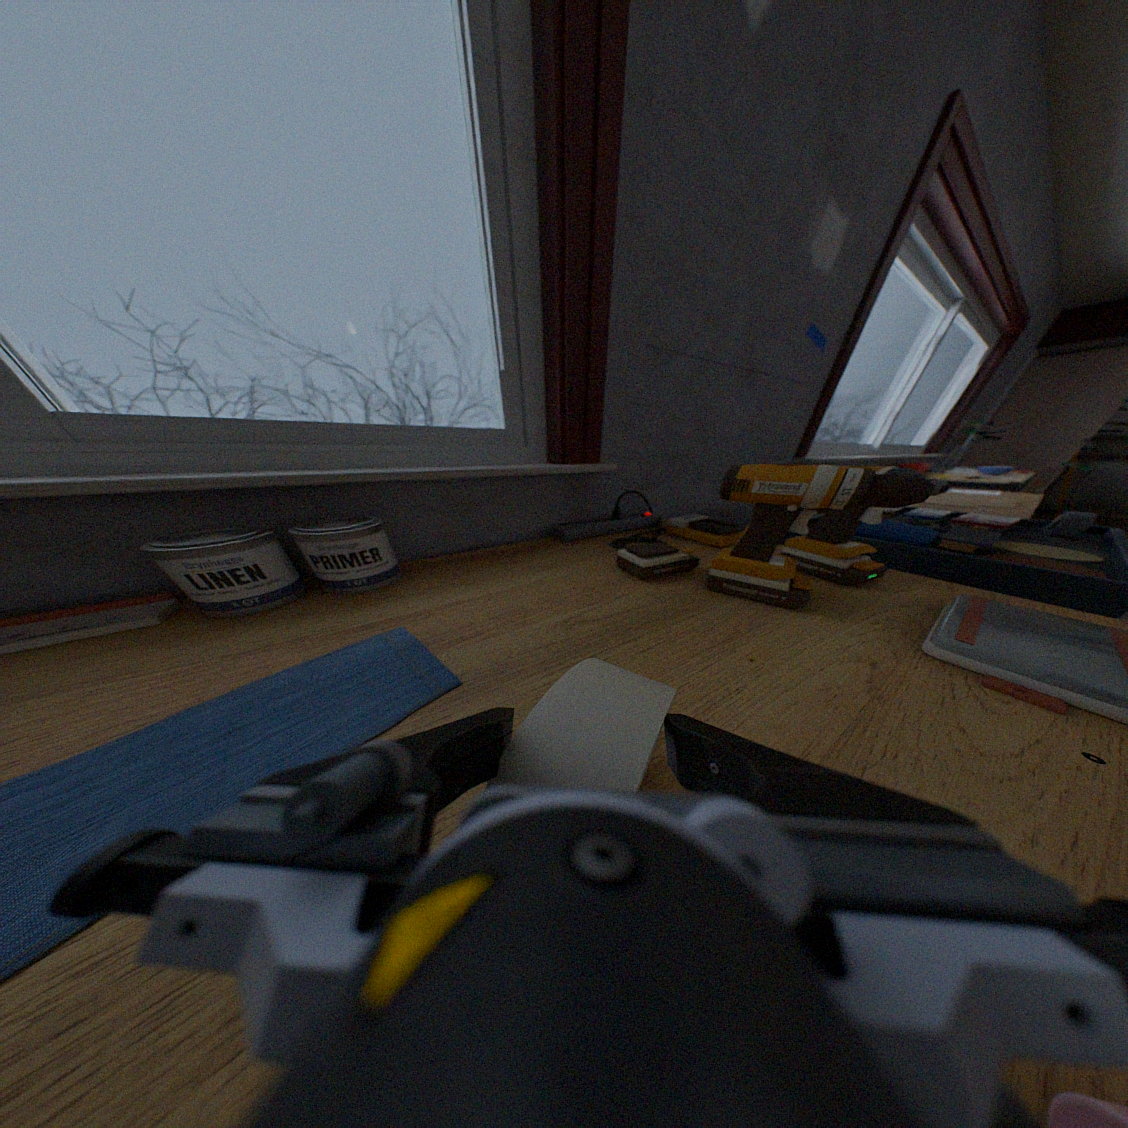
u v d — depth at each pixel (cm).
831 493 31.0
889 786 18.2
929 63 64.6
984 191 95.8
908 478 28.4
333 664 28.1
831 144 61.9
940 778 18.6
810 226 69.3
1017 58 77.3
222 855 5.4
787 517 35.2
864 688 25.6
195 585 33.6
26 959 11.9
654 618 36.3
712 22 42.9
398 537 55.4
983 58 71.5
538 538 72.7
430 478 47.2
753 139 53.5
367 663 28.3
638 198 48.8
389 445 51.9
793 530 36.0
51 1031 10.5
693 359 70.6
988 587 47.7
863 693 25.1
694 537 66.3
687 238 56.0
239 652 30.1
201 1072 9.8
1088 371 252.4
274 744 20.5
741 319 72.2
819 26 50.2
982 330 178.7
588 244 47.4
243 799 6.3
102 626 32.9
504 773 11.3
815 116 57.3
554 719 12.2
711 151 51.0
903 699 24.5
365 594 42.3
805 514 34.6
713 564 41.4
